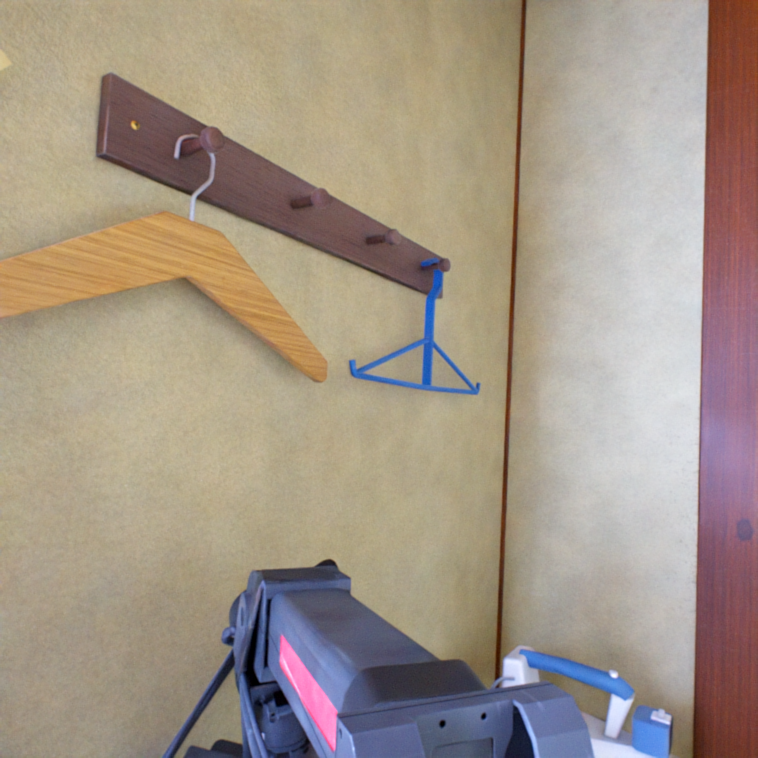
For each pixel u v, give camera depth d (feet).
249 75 2.002
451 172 3.317
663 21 3.708
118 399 1.607
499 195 3.930
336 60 2.410
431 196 3.119
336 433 2.441
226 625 1.945
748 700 3.158
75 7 1.493
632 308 3.677
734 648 3.212
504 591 4.001
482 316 3.713
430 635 3.170
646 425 3.577
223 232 1.914
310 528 2.306
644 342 3.621
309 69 2.267
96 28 1.541
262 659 1.158
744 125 3.384
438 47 3.166
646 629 3.489
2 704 1.368
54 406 1.461
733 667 3.208
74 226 1.498
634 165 3.738
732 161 3.404
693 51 3.594
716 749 3.223
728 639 3.231
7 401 1.369
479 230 3.657
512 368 4.096
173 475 1.761
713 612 3.281
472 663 3.647
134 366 1.647
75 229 1.500
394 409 2.828
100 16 1.550
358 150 2.549
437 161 3.172
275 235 2.119
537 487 3.929
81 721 1.529
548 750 0.612
